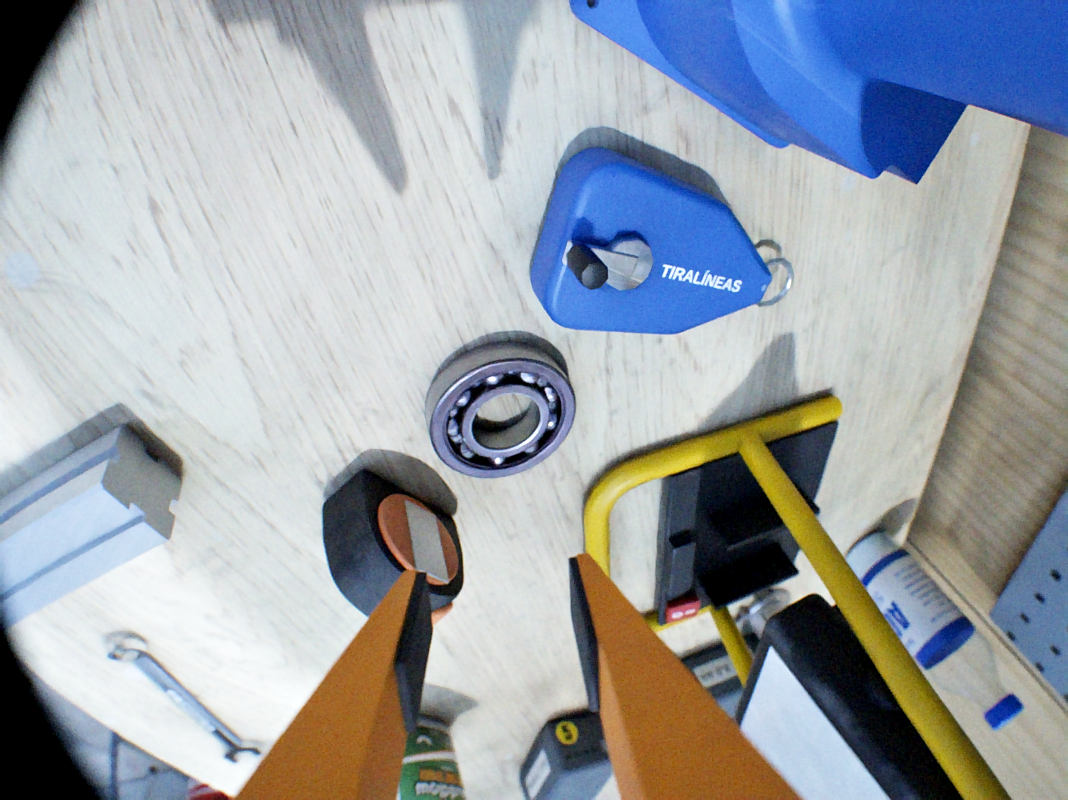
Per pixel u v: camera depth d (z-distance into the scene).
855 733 0.258
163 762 1.553
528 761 0.574
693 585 0.465
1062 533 0.431
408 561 0.262
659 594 0.488
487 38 0.205
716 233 0.260
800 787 0.318
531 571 0.398
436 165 0.224
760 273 0.284
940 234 0.369
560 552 0.399
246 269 0.216
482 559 0.370
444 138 0.219
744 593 0.447
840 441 0.463
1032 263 0.405
